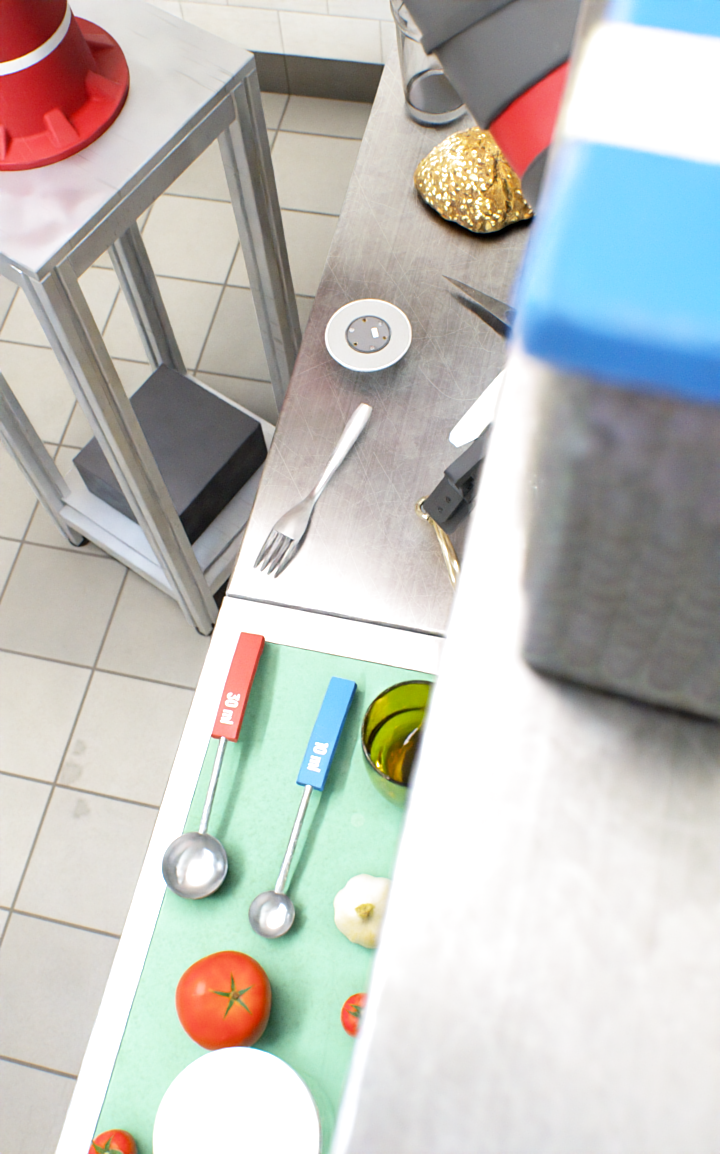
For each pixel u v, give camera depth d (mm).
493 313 1005
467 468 799
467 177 1035
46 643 1932
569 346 168
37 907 1752
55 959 1718
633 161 172
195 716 888
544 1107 258
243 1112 621
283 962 807
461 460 800
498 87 549
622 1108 256
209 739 881
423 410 982
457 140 1055
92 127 1133
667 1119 254
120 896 1748
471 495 839
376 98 1135
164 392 1815
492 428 332
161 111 1147
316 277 2196
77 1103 782
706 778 284
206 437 1774
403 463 963
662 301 161
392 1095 261
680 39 181
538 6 526
